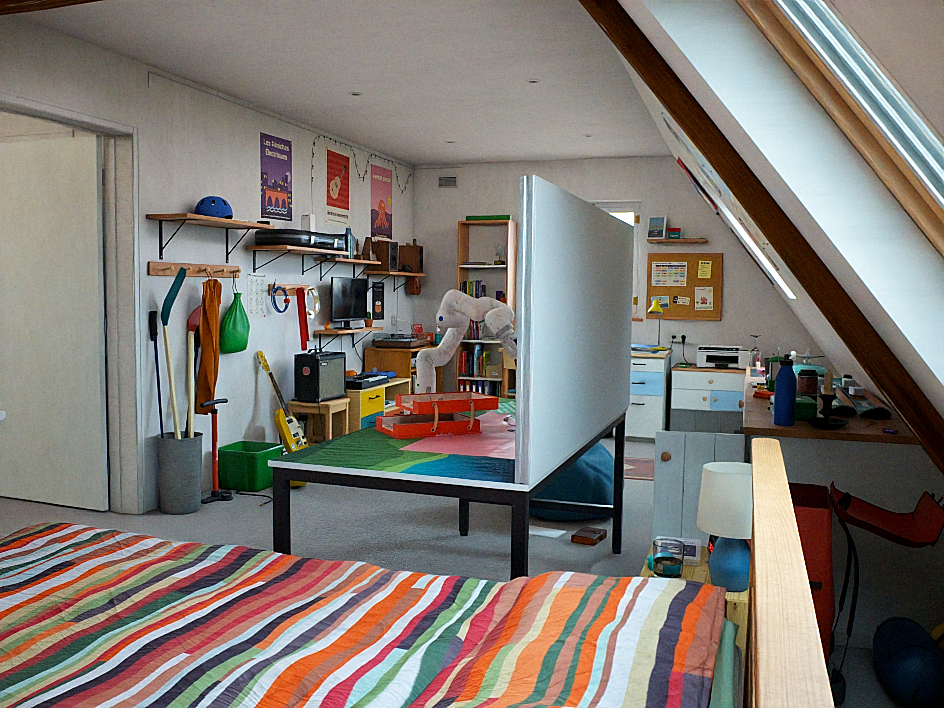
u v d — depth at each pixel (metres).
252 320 5.434
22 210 4.530
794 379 2.939
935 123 0.696
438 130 6.170
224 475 5.033
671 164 7.167
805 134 1.783
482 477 2.347
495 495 2.308
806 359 5.269
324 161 6.270
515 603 1.781
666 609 1.549
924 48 0.606
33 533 2.316
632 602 1.589
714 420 3.556
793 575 0.948
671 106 2.330
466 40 3.930
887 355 2.194
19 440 4.651
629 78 4.586
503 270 7.681
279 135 5.658
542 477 2.405
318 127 6.098
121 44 4.018
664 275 7.237
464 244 7.651
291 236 5.267
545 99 5.126
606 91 4.895
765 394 3.708
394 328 7.635
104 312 4.890
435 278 7.934
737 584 2.004
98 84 4.059
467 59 4.256
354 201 6.771
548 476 2.514
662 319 7.281
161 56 4.232
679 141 4.497
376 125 6.006
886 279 1.751
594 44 3.963
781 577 0.941
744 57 1.812
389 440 2.907
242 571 2.051
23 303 4.571
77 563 2.070
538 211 2.234
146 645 1.597
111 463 4.482
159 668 1.509
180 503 4.457
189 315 4.812
